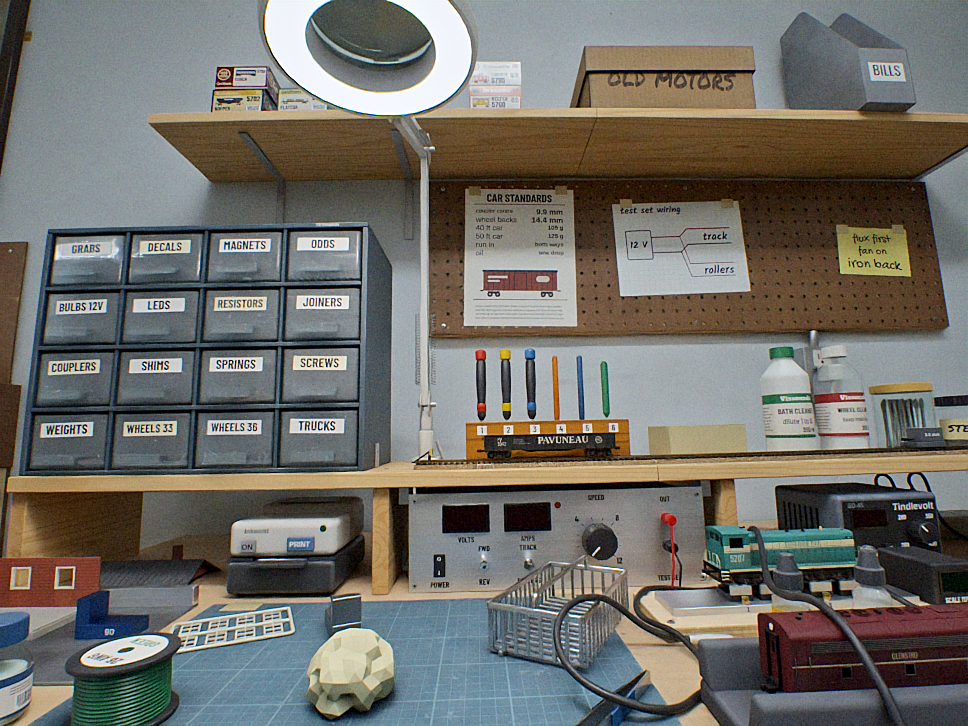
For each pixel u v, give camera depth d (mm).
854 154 921
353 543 620
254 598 528
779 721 233
